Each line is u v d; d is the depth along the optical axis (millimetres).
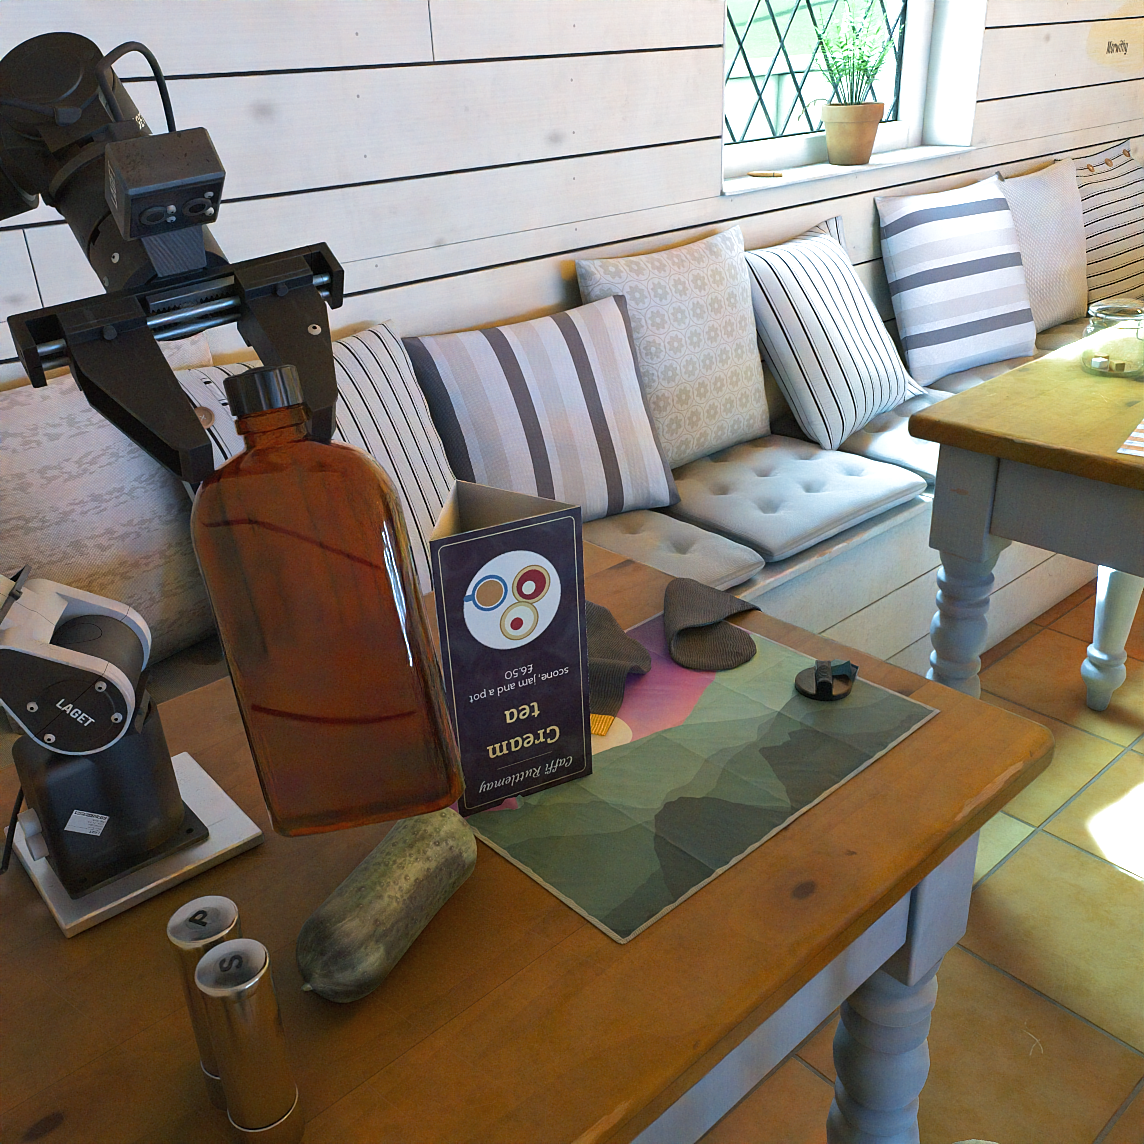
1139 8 2914
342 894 625
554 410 1736
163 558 1379
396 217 1637
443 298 1735
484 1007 609
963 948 1636
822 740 821
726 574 1665
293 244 1542
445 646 697
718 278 1972
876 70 2309
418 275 1692
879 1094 946
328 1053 586
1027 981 1574
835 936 658
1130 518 1370
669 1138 681
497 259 1782
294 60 1466
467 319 1778
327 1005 616
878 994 912
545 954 642
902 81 2598
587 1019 599
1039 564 2441
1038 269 2664
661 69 1892
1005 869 1782
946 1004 1543
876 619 2025
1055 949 1626
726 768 794
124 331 489
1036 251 2649
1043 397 1541
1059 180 2715
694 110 1971
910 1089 946
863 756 801
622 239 1957
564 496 1753
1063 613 2538
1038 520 1461
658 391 1908
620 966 631
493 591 698
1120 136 3061
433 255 1699
